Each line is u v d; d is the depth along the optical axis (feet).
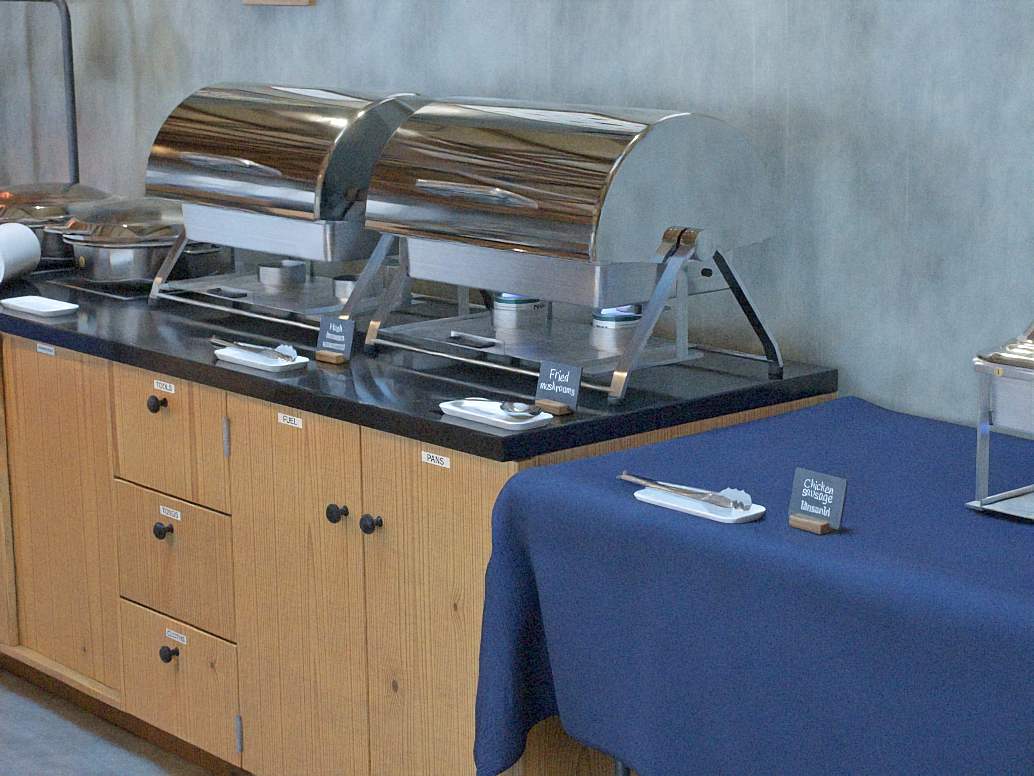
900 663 8.846
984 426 9.896
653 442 11.316
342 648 12.122
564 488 10.342
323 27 15.717
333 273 16.050
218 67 16.829
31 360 14.646
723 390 11.650
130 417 13.553
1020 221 11.316
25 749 14.436
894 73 11.810
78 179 17.991
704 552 9.590
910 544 9.391
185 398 13.022
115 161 18.208
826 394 12.157
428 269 12.548
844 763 9.165
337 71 15.663
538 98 14.049
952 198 11.630
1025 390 9.675
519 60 14.138
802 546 9.281
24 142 19.363
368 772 12.099
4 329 14.461
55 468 14.602
